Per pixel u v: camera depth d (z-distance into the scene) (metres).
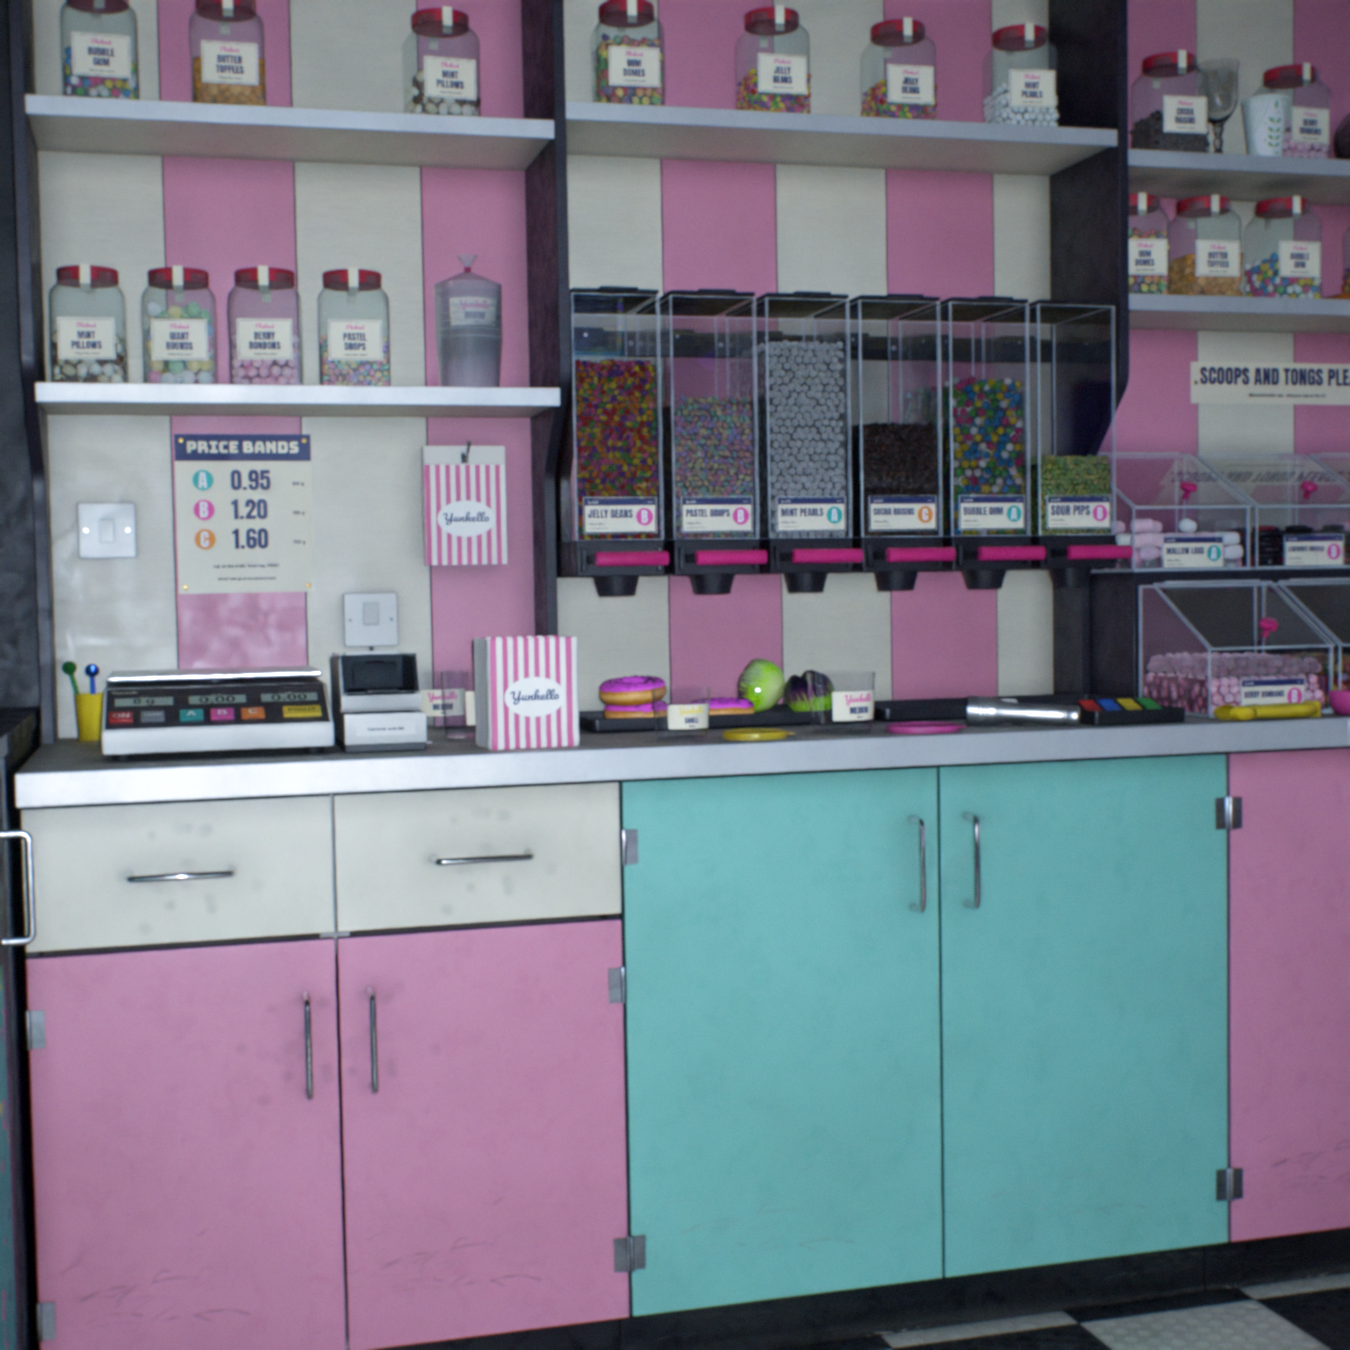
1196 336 3.304
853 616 3.156
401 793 2.418
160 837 2.340
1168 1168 2.743
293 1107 2.399
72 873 2.313
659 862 2.514
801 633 3.132
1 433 2.796
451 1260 2.463
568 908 2.484
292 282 2.744
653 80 2.836
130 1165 2.348
